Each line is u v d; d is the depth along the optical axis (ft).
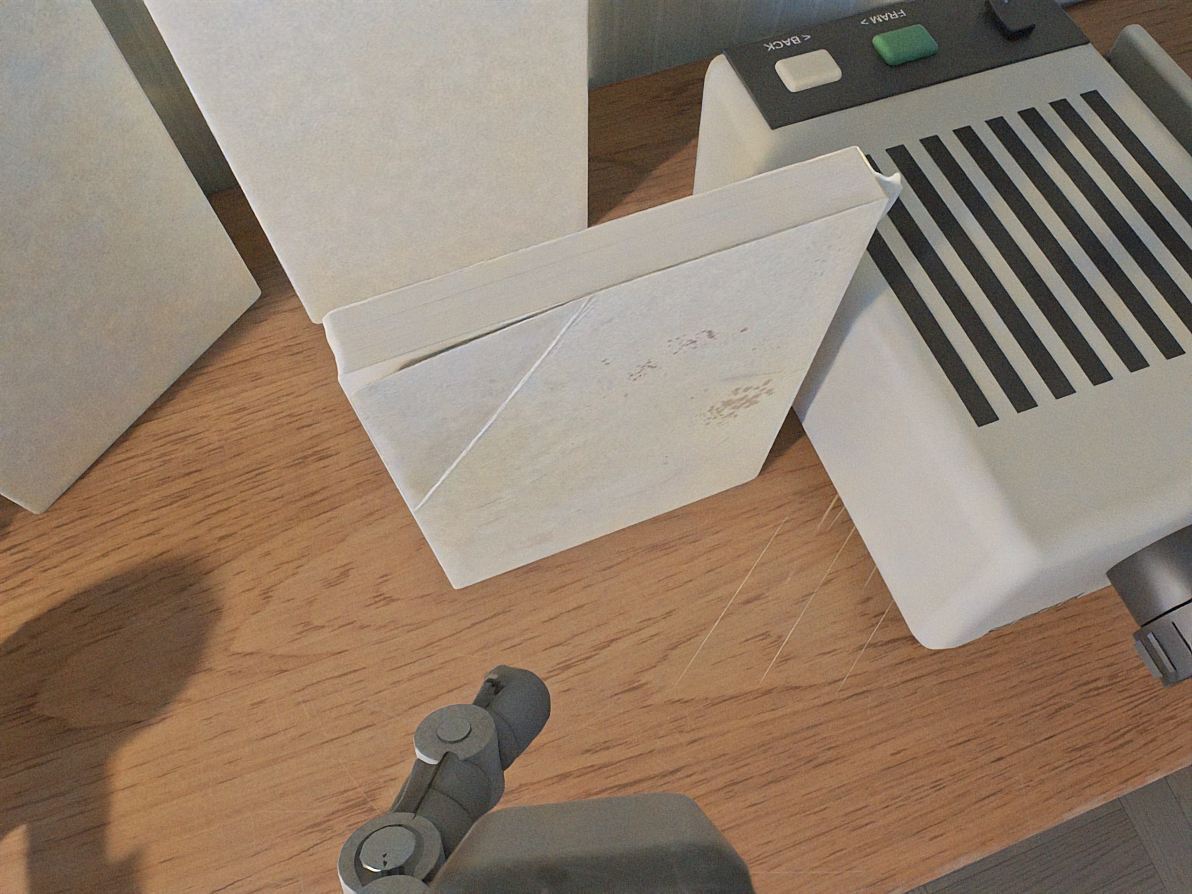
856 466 1.212
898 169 1.160
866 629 1.346
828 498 1.423
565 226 1.566
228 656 1.316
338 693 1.299
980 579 0.996
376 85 1.137
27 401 1.240
